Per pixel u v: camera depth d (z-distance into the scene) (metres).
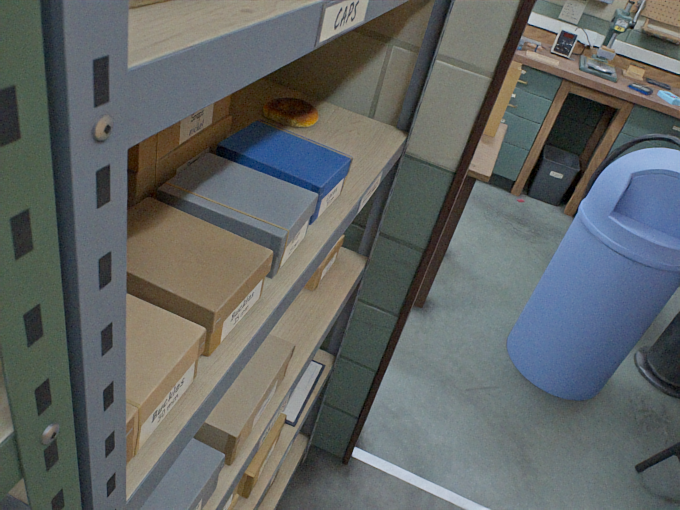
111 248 0.284
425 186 1.314
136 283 0.570
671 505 2.086
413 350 2.431
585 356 2.260
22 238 0.220
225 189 0.727
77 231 0.252
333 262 1.344
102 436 0.358
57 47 0.205
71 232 0.253
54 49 0.206
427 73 1.127
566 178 3.765
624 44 3.687
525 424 2.242
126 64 0.239
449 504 1.881
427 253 1.386
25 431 0.274
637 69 3.606
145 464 0.484
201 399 0.550
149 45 0.272
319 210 0.842
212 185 0.728
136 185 0.707
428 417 2.157
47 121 0.209
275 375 0.925
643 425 2.390
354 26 0.527
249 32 0.338
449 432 2.123
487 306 2.804
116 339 0.326
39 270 0.238
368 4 0.546
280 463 1.307
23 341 0.246
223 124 0.876
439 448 2.054
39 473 0.302
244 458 0.888
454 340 2.544
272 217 0.701
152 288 0.564
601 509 2.002
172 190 0.698
